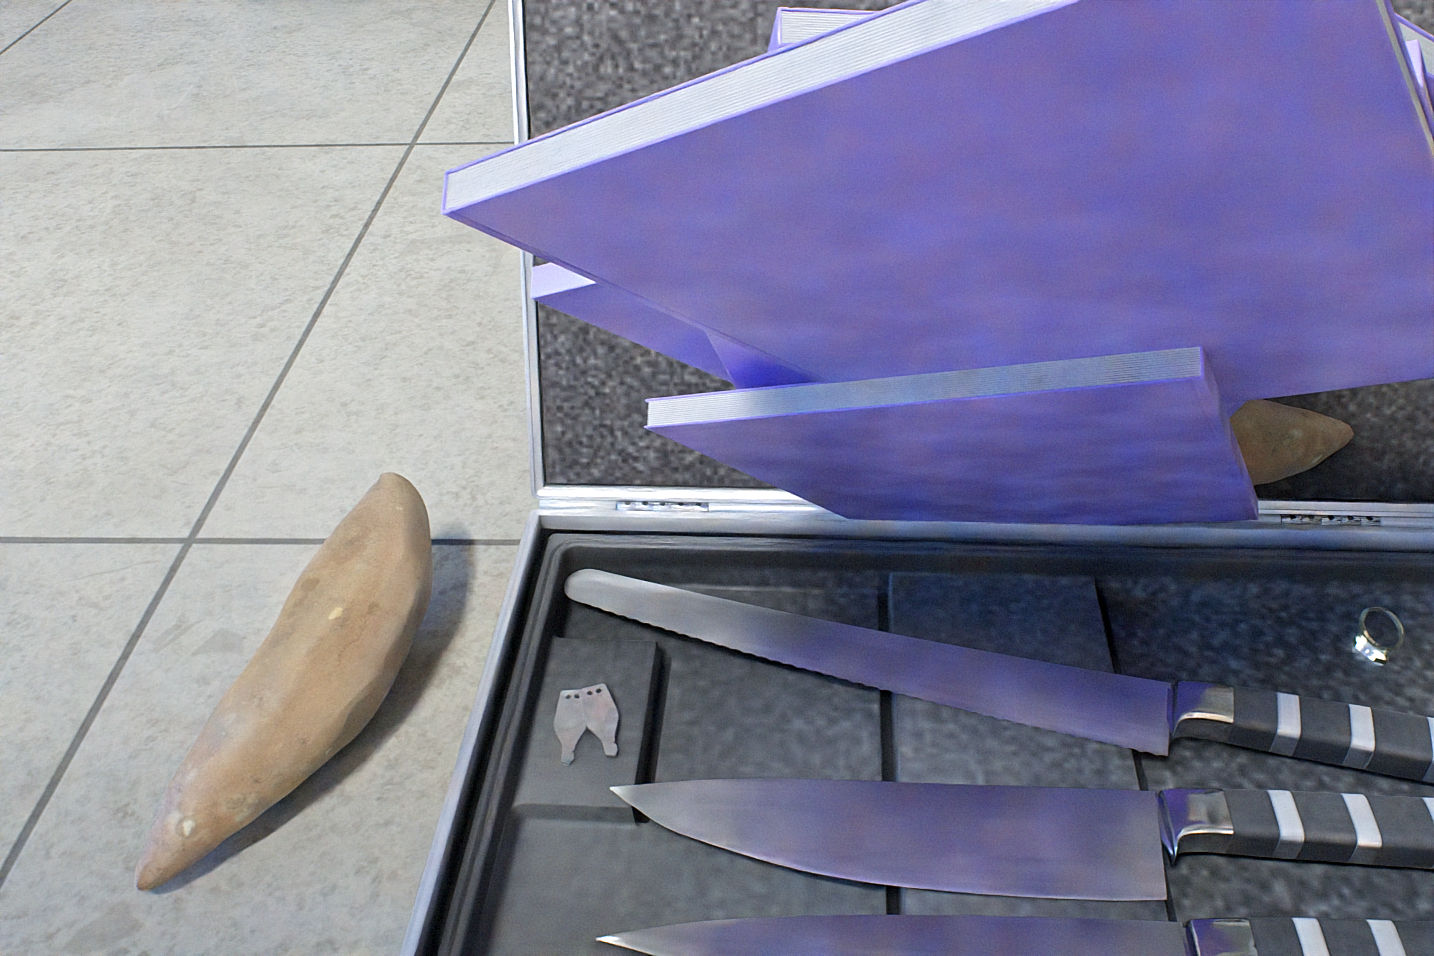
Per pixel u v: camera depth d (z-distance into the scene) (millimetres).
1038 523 542
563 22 514
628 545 557
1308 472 537
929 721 490
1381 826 435
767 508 555
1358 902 435
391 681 516
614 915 442
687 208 243
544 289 350
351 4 1221
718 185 232
